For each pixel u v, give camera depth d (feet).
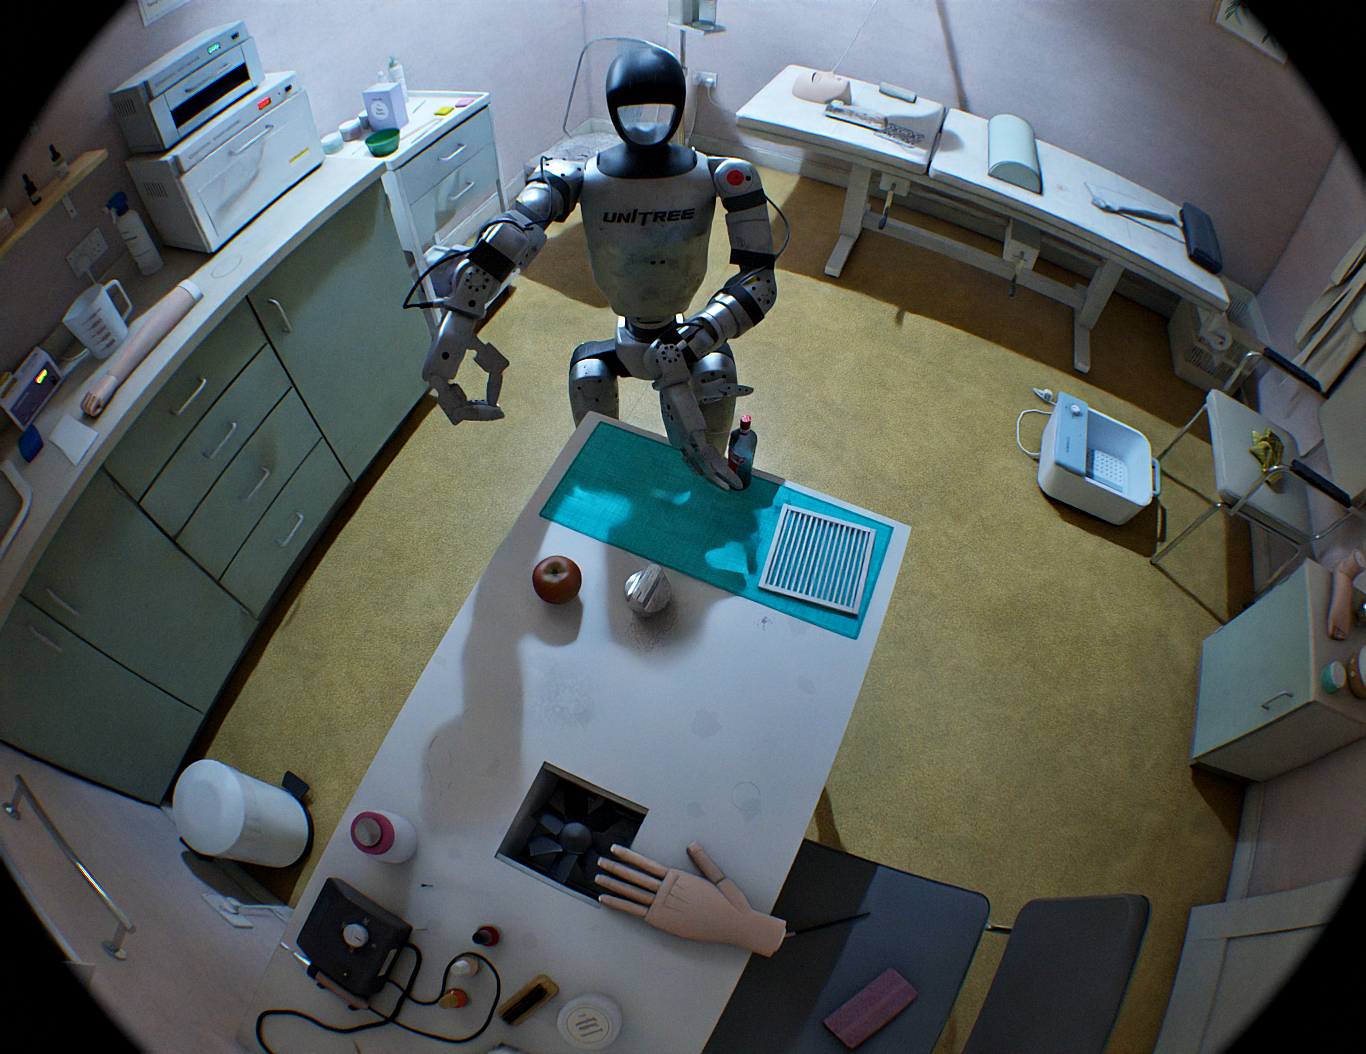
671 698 2.944
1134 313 8.335
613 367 4.281
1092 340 7.906
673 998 2.245
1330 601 3.692
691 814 2.674
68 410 3.290
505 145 8.473
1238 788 4.745
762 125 6.653
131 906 2.367
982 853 4.710
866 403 7.116
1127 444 6.522
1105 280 7.072
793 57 7.970
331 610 5.768
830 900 3.305
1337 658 3.424
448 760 2.760
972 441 6.889
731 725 2.882
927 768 5.121
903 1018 2.891
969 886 4.569
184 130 3.335
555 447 6.748
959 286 8.287
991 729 5.276
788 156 9.439
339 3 4.599
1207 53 4.878
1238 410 5.382
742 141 9.549
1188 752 5.015
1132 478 6.429
